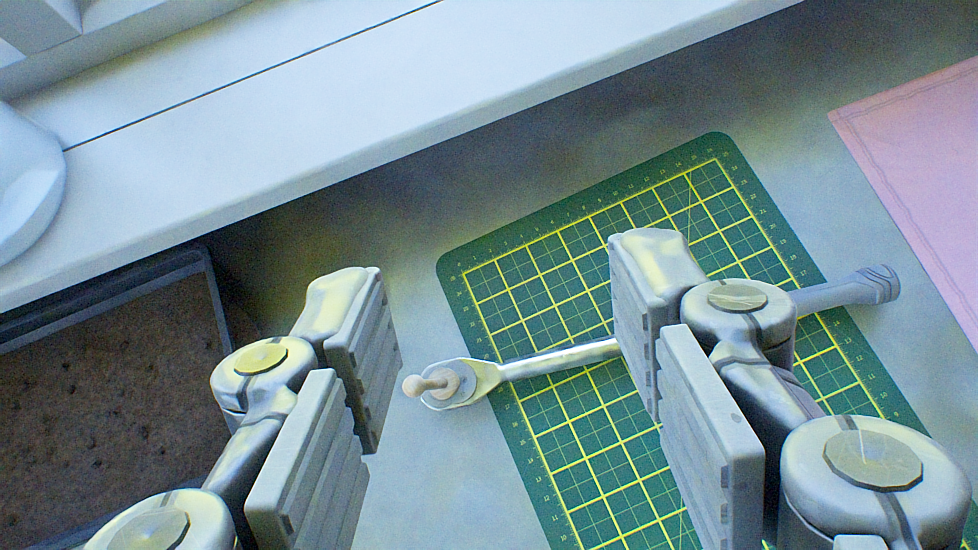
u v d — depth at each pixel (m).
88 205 0.419
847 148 0.452
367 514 0.427
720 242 0.444
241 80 0.434
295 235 0.504
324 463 0.081
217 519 0.064
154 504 0.067
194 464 0.419
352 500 0.089
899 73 0.464
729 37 0.497
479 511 0.416
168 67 0.446
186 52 0.447
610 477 0.407
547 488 0.411
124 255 0.415
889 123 0.453
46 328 0.468
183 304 0.458
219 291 0.439
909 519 0.052
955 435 0.385
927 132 0.446
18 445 0.444
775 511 0.073
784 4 0.402
